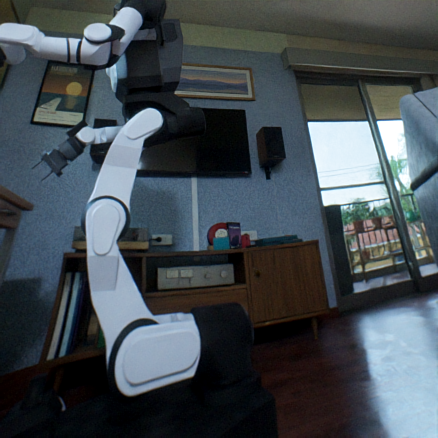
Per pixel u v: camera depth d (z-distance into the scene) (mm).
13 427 666
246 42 3360
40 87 2394
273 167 2594
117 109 2520
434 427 823
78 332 1355
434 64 3850
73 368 1425
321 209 2502
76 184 2069
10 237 1185
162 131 1081
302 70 3300
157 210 2133
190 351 685
